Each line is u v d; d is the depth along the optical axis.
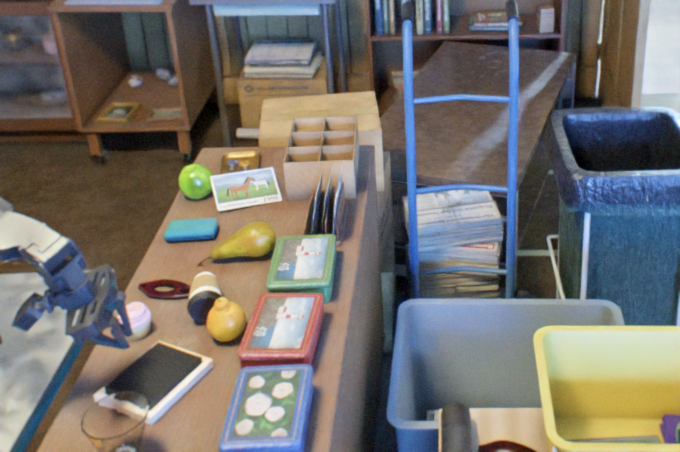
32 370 1.664
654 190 2.211
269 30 4.344
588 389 1.770
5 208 1.449
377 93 4.347
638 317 2.437
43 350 1.711
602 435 1.760
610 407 1.785
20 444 1.538
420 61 4.400
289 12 3.752
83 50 3.832
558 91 3.504
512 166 2.432
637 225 2.299
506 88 3.537
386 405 2.600
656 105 4.411
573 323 2.292
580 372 1.755
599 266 2.355
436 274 2.711
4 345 1.729
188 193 2.119
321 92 4.106
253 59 4.069
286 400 1.469
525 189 3.368
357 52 4.397
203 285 1.734
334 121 2.311
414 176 2.447
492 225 2.664
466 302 2.281
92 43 3.927
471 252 2.661
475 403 2.392
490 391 2.376
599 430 1.771
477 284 2.736
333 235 1.899
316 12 3.753
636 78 3.505
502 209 3.241
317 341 1.663
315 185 2.114
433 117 3.304
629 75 3.594
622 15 3.803
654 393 1.772
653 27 5.416
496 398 2.385
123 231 3.453
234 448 1.388
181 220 2.009
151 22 4.322
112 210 3.593
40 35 4.227
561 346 1.733
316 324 1.642
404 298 2.722
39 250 1.412
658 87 4.598
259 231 1.886
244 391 1.490
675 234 2.316
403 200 2.755
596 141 2.566
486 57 3.839
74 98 3.750
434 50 4.376
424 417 2.411
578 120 2.539
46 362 1.682
